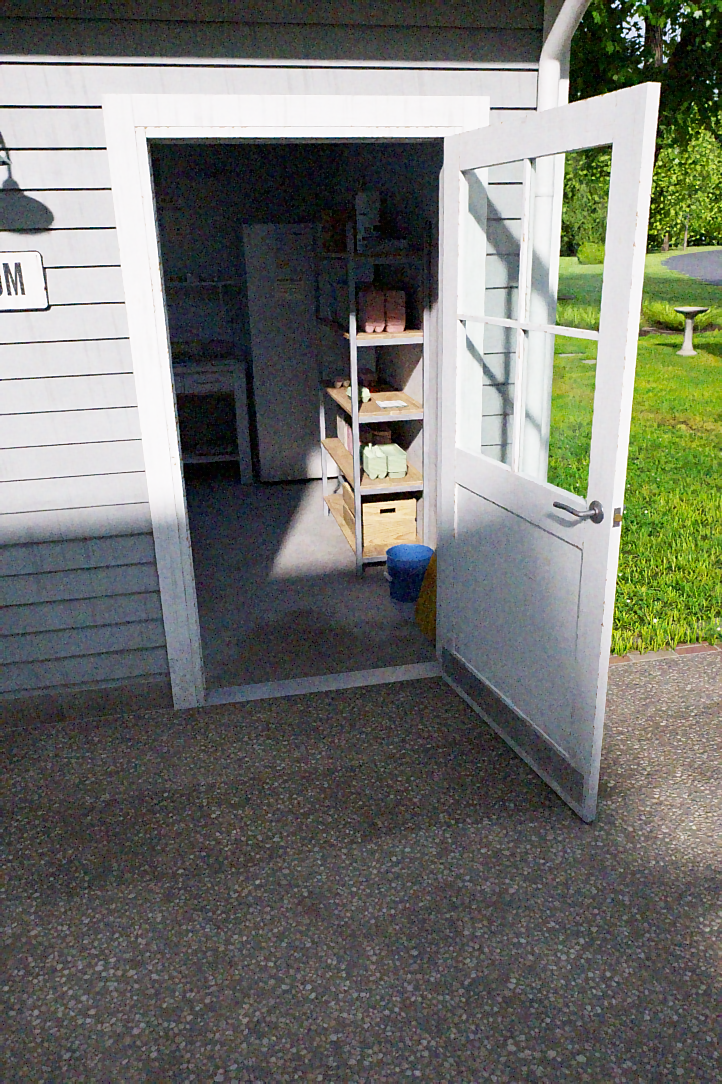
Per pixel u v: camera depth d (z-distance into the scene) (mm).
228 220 6119
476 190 2776
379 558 4380
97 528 2913
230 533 5147
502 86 2702
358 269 5556
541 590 2561
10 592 2928
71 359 2710
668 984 1971
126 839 2502
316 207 6214
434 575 3649
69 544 2919
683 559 4491
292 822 2557
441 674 3355
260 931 2154
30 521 2862
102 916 2216
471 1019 1895
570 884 2283
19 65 2417
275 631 3825
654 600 4043
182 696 3183
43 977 2035
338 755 2886
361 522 4417
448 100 2664
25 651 3011
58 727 3101
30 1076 1791
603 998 1939
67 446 2806
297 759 2870
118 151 2521
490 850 2418
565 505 2249
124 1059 1824
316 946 2104
